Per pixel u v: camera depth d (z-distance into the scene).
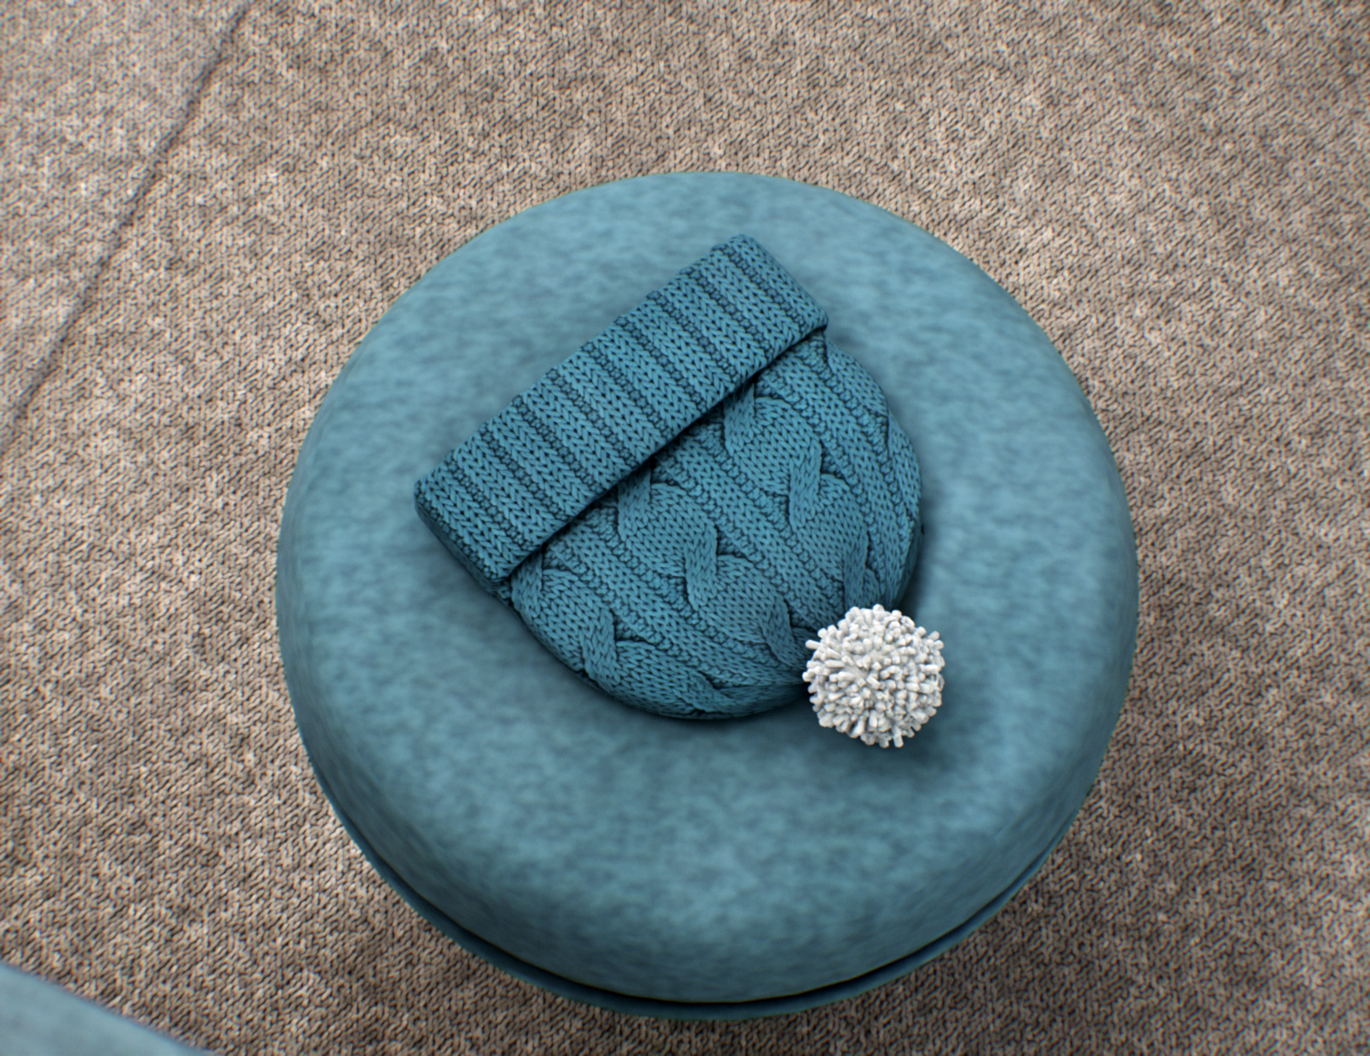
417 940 1.352
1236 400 1.451
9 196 1.484
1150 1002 1.345
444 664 1.102
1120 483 1.171
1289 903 1.362
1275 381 1.455
